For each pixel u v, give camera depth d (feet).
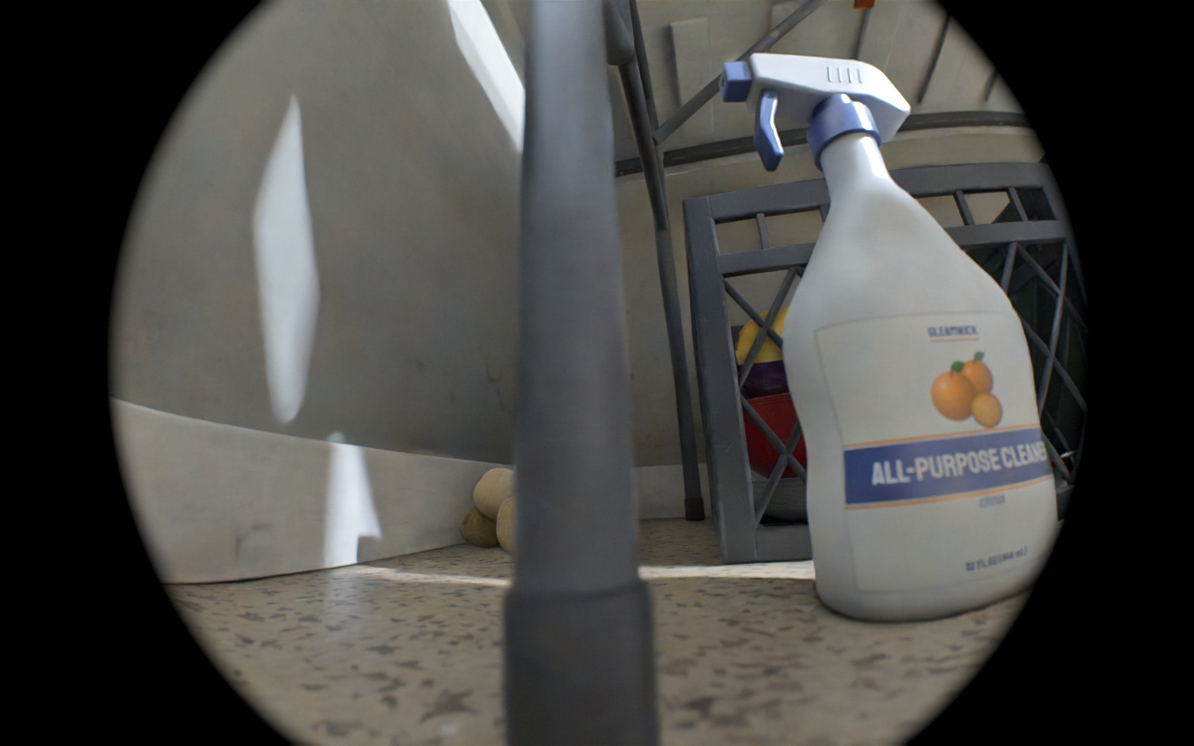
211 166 0.746
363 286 1.180
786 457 0.913
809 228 2.671
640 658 0.227
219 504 0.678
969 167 0.980
